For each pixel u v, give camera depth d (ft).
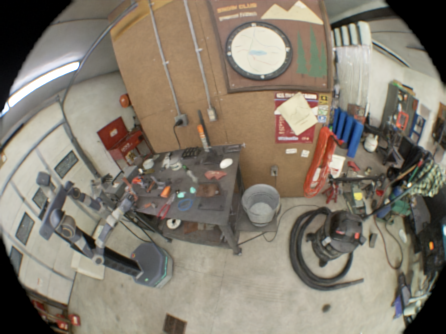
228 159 3.114
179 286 3.289
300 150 3.656
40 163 1.845
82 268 2.260
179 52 2.182
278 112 3.014
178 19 1.471
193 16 1.442
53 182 2.797
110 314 1.802
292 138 3.441
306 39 1.497
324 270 2.787
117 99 7.075
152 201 2.464
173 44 2.006
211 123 3.579
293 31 1.447
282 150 3.796
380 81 4.207
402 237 1.724
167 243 4.631
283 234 4.173
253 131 3.550
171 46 2.044
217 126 3.621
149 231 4.748
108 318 1.592
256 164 4.357
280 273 3.199
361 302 1.288
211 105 3.101
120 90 7.094
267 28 1.523
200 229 4.210
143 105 3.323
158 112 3.484
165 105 3.303
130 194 2.456
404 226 1.959
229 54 2.131
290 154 3.833
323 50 1.543
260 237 4.295
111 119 6.978
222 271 3.612
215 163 3.214
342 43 2.968
